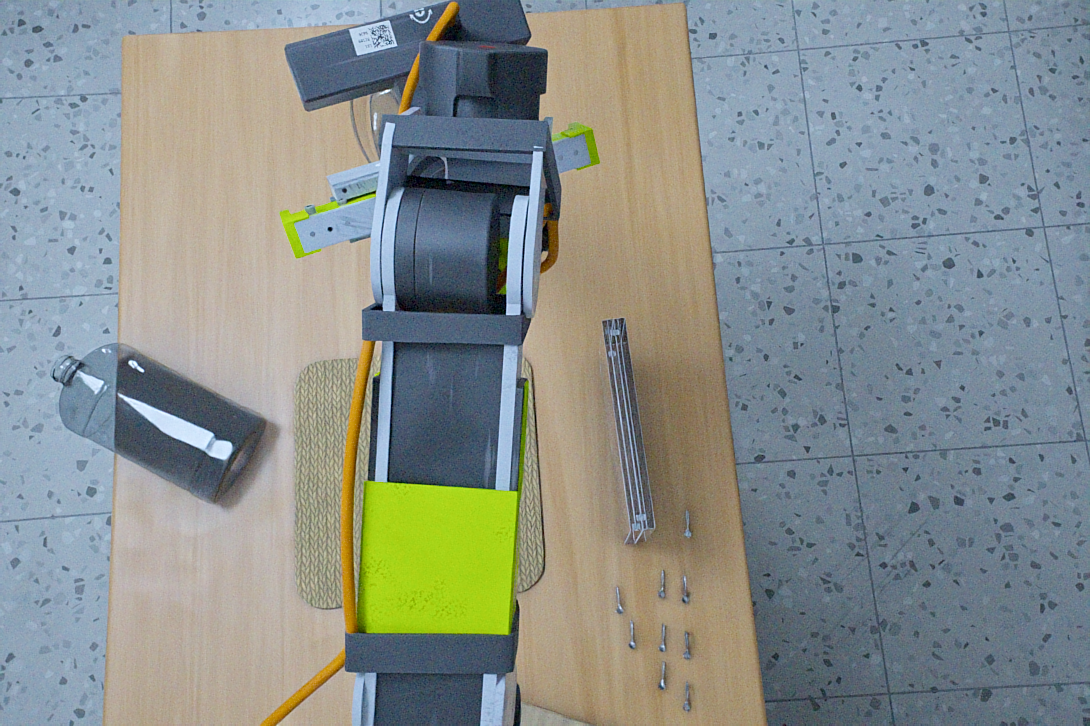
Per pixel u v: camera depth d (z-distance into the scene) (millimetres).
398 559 494
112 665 971
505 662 499
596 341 1040
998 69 2122
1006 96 2108
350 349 1040
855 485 1928
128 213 1074
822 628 1868
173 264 1061
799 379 1975
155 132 1095
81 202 2064
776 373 1978
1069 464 1935
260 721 958
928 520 1912
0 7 2162
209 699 963
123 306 1051
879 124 2097
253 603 982
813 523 1912
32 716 1842
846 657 1857
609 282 1055
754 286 2019
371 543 493
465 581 494
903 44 2137
